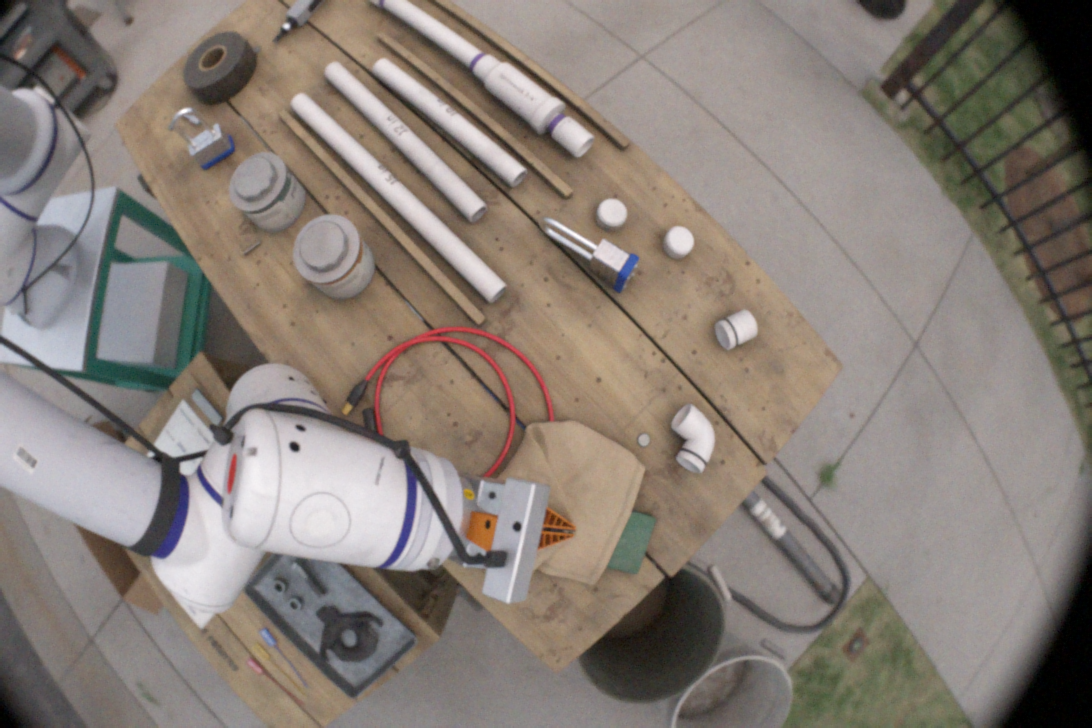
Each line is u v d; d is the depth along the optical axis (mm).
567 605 568
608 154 643
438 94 659
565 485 568
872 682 1227
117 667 1249
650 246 625
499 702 1245
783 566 1287
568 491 565
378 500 372
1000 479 1296
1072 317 1218
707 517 580
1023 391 1339
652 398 600
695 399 599
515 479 399
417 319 615
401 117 654
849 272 1404
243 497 320
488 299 599
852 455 1327
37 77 423
